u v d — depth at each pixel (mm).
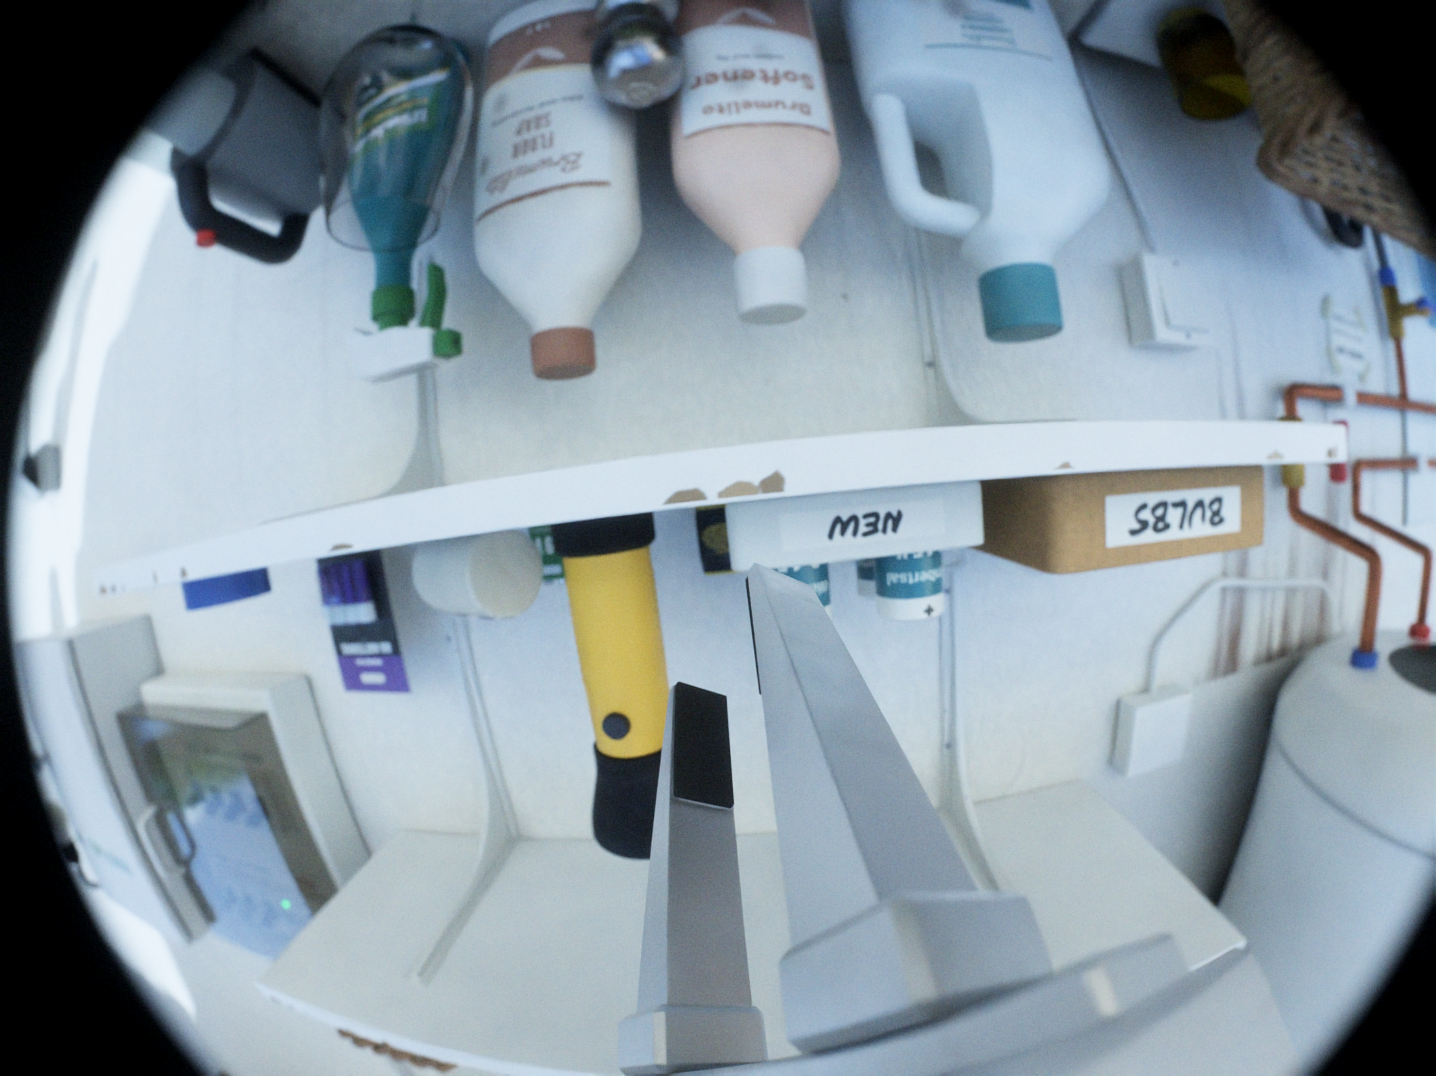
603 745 252
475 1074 364
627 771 247
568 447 397
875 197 367
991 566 412
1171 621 420
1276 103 157
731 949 83
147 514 399
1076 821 382
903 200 285
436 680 426
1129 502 202
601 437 396
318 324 375
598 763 255
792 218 277
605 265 282
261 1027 558
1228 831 463
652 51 205
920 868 51
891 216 369
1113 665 426
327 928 291
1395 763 193
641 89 225
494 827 418
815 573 230
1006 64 229
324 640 421
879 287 379
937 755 437
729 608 416
